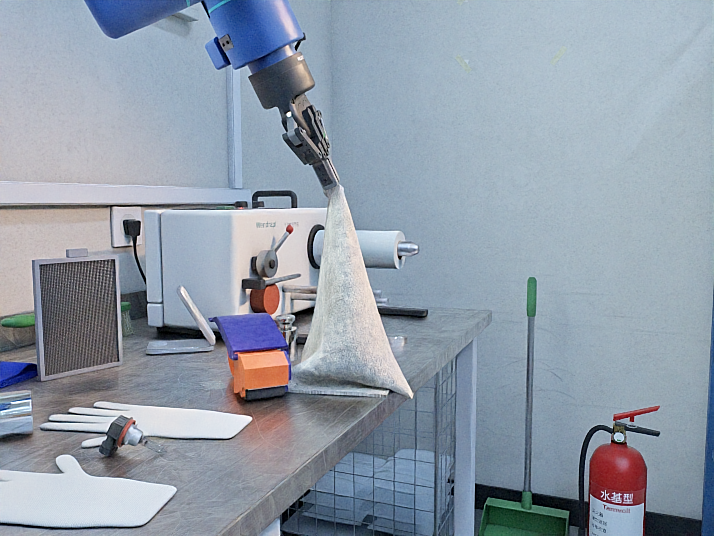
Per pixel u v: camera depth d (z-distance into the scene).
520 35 2.023
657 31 1.878
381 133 2.228
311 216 1.407
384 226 2.255
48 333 0.904
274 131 1.924
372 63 2.217
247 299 1.178
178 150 1.515
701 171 1.868
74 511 0.510
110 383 0.892
